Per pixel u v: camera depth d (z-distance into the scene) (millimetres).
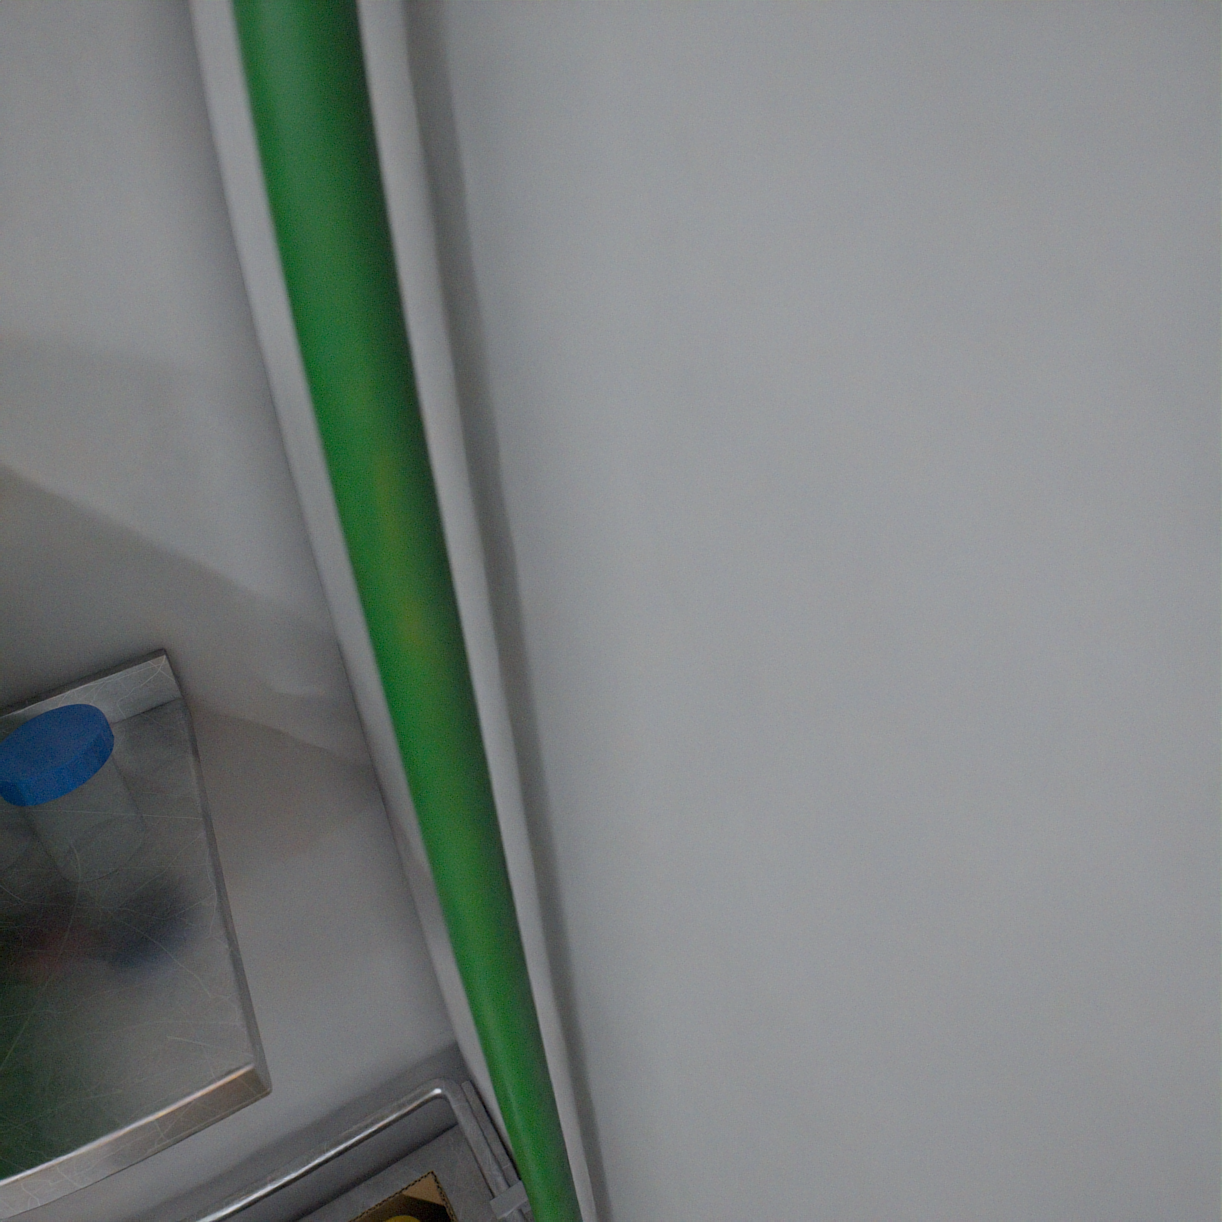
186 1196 706
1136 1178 72
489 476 177
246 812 593
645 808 158
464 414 178
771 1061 143
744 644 108
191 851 392
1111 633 60
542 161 114
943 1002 93
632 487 121
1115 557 58
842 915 107
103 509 455
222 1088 285
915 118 61
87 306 408
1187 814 58
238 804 587
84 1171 259
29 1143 254
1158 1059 66
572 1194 306
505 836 281
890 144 64
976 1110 93
